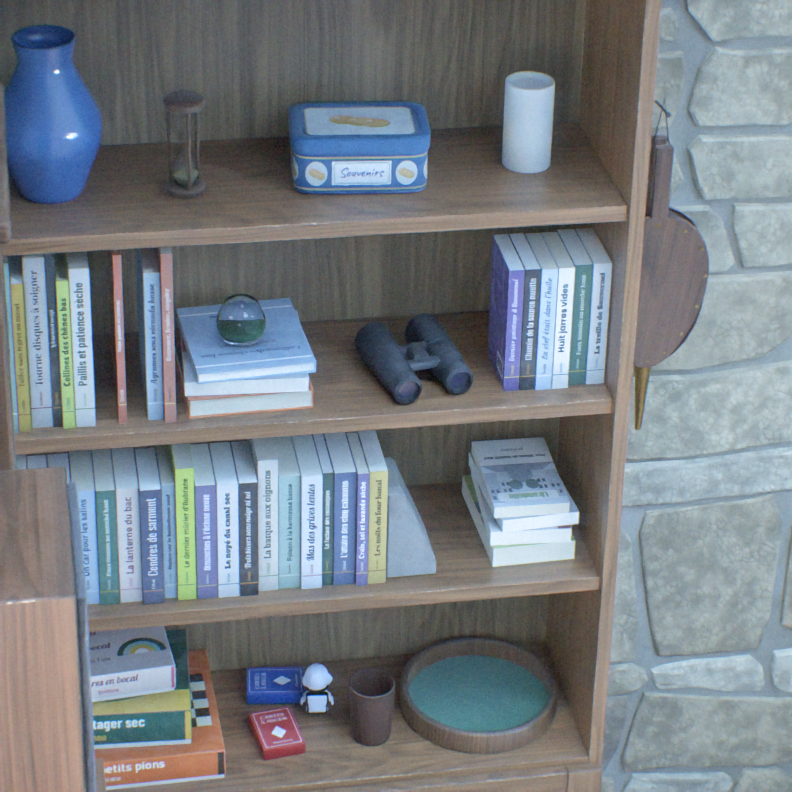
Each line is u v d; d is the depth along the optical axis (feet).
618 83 10.041
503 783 11.237
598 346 10.482
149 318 9.961
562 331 10.389
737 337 11.598
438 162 10.353
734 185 11.192
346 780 11.145
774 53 10.910
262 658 11.893
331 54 10.425
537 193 10.093
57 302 9.824
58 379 10.016
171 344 10.001
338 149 9.918
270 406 10.279
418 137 9.944
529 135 10.185
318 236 9.815
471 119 10.694
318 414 10.270
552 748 11.388
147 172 10.186
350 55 10.443
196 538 10.504
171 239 9.703
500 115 10.710
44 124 9.628
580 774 11.295
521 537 10.920
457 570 10.913
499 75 10.616
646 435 11.764
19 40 9.716
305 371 10.259
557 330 10.382
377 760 11.275
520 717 11.552
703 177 11.140
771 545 12.261
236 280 10.866
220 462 10.556
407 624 11.953
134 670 10.989
